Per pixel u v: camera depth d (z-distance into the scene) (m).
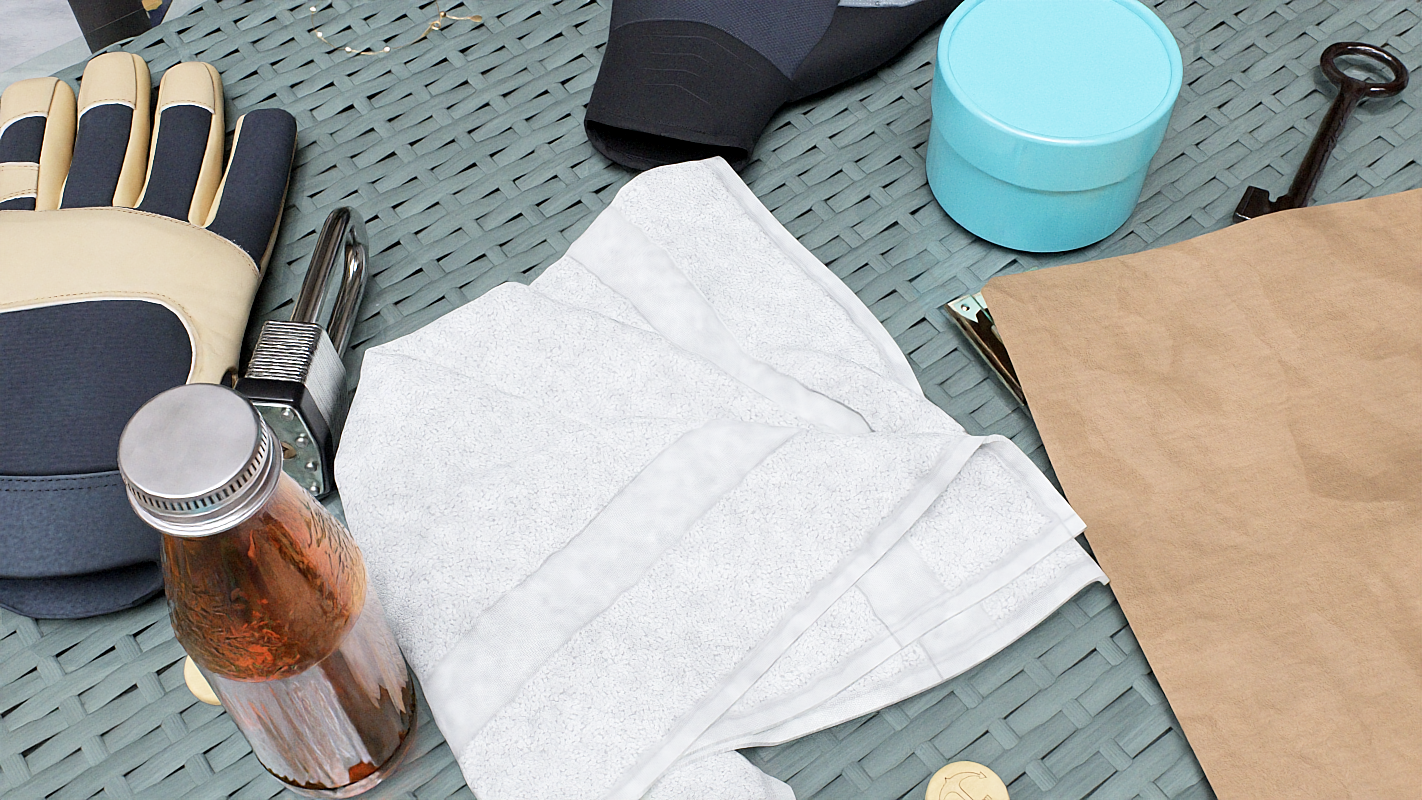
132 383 0.531
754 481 0.523
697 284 0.581
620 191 0.602
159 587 0.517
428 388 0.532
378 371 0.537
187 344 0.544
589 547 0.508
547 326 0.551
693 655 0.496
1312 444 0.552
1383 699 0.498
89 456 0.516
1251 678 0.502
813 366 0.556
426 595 0.492
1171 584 0.521
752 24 0.637
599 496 0.514
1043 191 0.575
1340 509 0.537
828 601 0.513
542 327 0.551
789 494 0.523
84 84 0.637
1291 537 0.531
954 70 0.577
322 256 0.551
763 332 0.580
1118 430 0.553
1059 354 0.563
